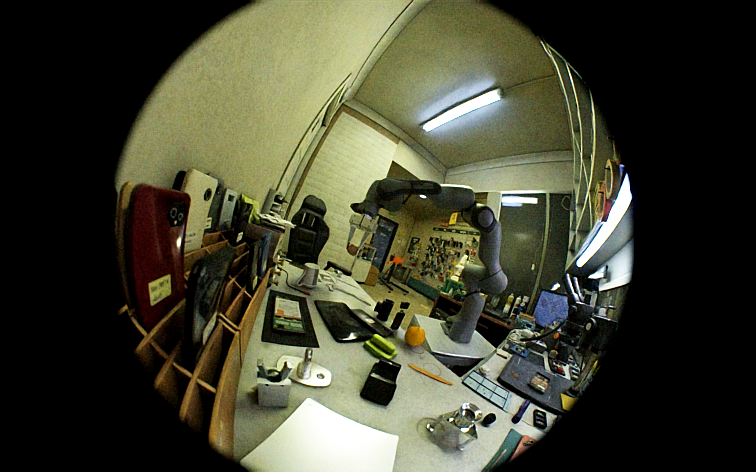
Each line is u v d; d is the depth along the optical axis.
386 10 0.223
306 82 0.342
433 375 0.258
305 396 0.141
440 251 4.717
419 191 0.547
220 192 0.217
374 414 0.140
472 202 0.549
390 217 6.016
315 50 0.219
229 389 0.066
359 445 0.075
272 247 0.387
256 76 0.135
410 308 2.957
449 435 0.092
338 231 1.944
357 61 0.713
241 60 0.077
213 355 0.078
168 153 0.063
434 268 4.750
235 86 0.110
